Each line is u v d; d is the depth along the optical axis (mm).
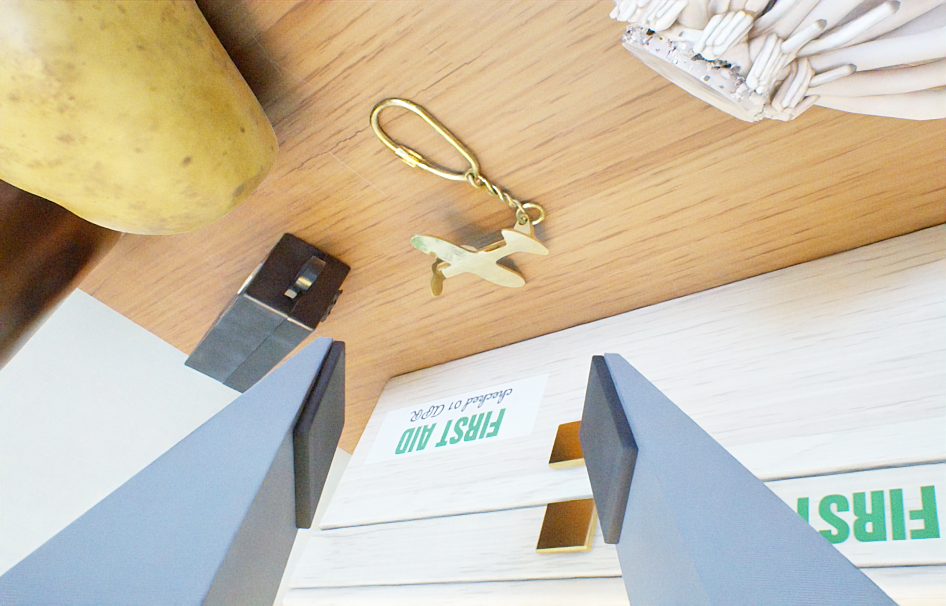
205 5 219
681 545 83
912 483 172
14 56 163
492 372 308
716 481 94
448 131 235
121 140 180
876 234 228
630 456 104
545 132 226
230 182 201
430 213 265
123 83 175
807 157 212
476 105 224
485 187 244
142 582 70
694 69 127
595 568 209
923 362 191
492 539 242
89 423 379
